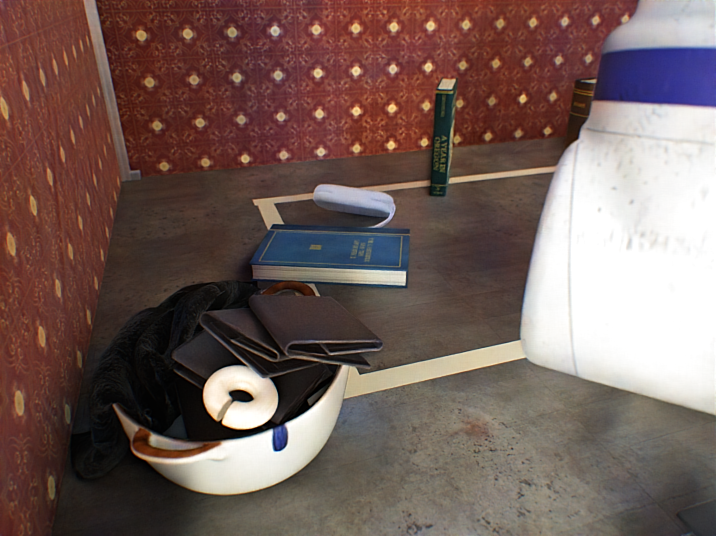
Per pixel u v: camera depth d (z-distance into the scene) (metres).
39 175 0.575
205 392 0.410
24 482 0.409
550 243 0.310
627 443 0.533
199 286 0.589
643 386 0.324
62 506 0.474
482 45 1.370
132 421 0.431
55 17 0.780
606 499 0.476
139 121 1.214
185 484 0.455
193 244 0.943
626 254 0.293
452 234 0.971
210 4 1.153
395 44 1.305
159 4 1.126
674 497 0.477
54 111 0.686
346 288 0.804
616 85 0.302
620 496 0.479
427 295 0.785
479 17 1.336
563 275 0.307
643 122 0.285
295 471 0.478
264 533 0.450
